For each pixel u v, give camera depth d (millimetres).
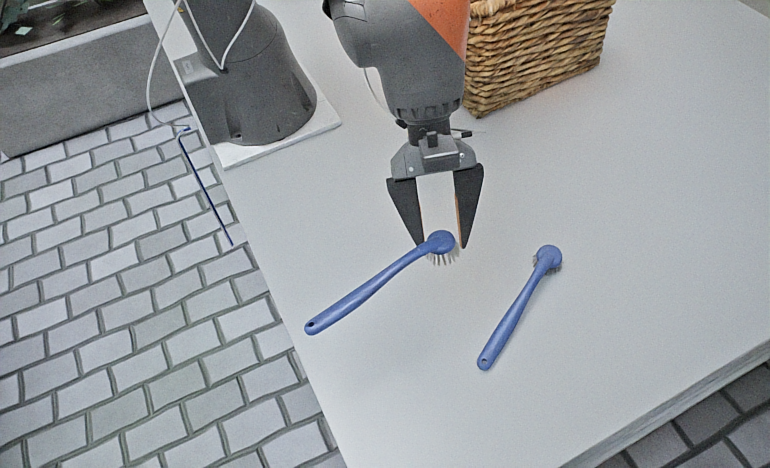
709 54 1213
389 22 589
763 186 989
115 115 2266
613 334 840
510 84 1108
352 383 822
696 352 815
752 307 852
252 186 1068
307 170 1083
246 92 1042
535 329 854
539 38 1055
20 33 1957
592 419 768
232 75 1015
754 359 1318
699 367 801
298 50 1317
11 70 1964
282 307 906
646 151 1056
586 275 904
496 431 767
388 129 1137
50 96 2090
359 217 1006
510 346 840
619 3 1347
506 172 1047
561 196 1005
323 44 1324
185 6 881
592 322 854
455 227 979
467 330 860
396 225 990
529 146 1083
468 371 821
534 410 780
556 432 761
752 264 896
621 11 1328
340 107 1186
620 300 873
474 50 1009
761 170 1011
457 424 776
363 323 879
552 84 1173
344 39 619
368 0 590
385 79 651
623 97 1149
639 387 790
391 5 582
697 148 1052
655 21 1296
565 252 933
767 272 886
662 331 838
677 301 866
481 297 893
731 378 1287
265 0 1456
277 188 1060
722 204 971
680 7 1321
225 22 908
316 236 987
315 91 1189
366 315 887
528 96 1160
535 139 1094
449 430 772
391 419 786
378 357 843
